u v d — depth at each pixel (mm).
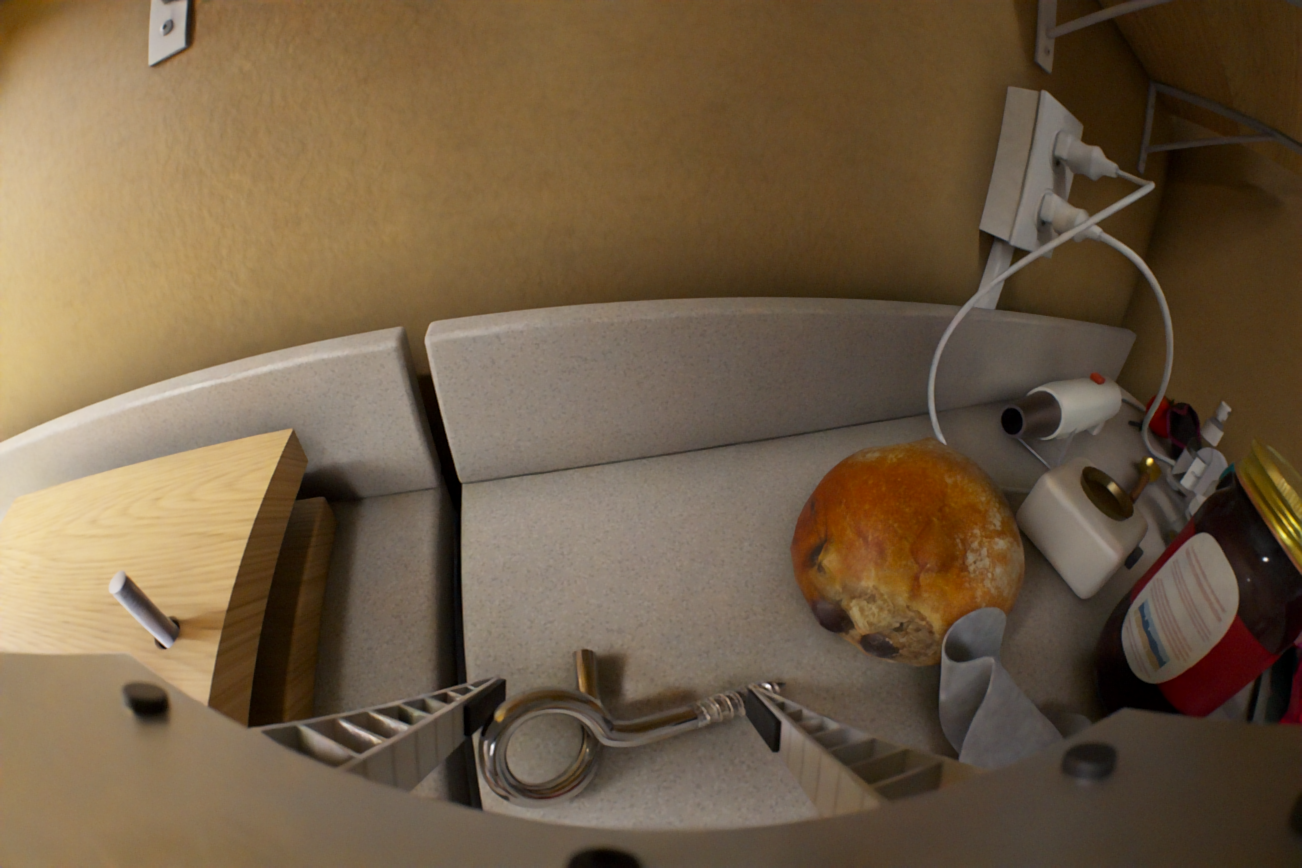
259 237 135
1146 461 248
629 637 153
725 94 161
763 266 223
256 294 149
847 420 262
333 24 94
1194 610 72
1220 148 147
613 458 225
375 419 171
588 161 168
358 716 69
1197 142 145
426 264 174
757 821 101
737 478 225
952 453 152
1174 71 114
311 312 166
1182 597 80
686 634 155
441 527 193
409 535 181
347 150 131
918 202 219
